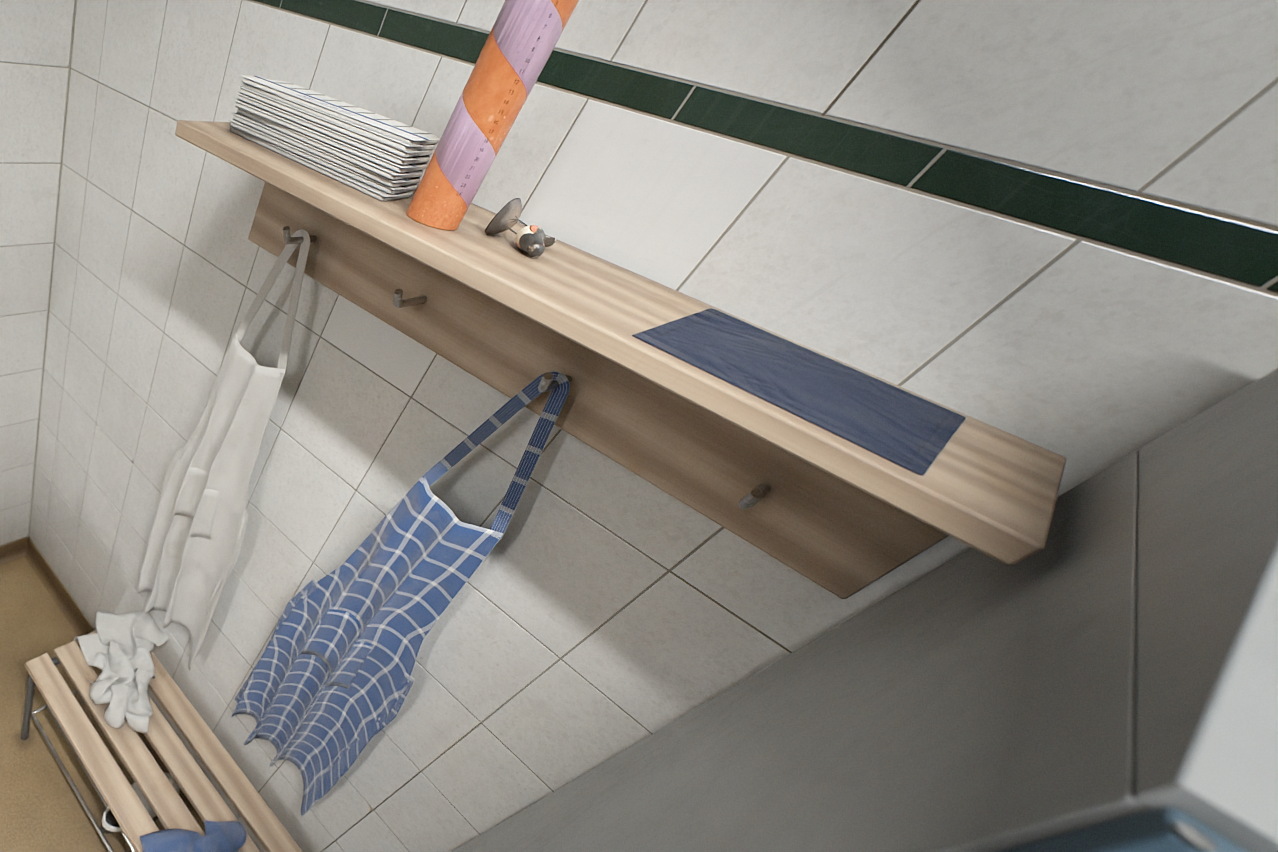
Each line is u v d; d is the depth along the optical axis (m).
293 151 0.793
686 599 0.741
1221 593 0.256
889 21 0.510
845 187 0.553
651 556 0.758
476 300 0.809
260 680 1.429
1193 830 0.188
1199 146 0.424
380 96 0.864
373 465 1.052
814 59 0.547
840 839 0.298
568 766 0.924
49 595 2.441
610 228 0.698
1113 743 0.228
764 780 0.418
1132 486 0.402
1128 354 0.467
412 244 0.644
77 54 1.380
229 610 1.523
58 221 1.647
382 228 0.666
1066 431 0.498
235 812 1.792
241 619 1.493
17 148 1.471
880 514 0.572
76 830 1.829
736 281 0.628
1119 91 0.441
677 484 0.691
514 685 0.957
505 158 0.762
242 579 1.443
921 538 0.556
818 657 0.562
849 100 0.538
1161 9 0.421
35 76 1.388
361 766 1.296
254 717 1.525
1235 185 0.418
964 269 0.515
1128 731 0.228
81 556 2.159
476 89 0.598
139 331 1.492
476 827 1.097
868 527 0.581
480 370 0.830
